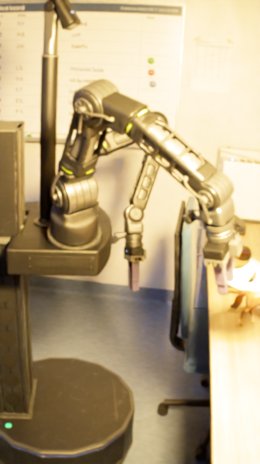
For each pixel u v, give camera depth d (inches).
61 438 63.96
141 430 79.79
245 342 54.38
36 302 120.00
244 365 50.11
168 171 40.36
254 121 104.99
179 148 39.81
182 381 93.39
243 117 105.02
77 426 66.53
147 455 74.20
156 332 110.18
